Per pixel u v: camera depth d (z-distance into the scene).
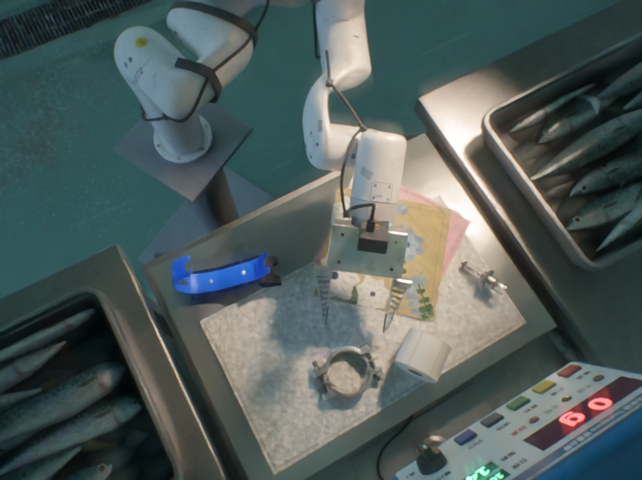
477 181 1.053
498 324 0.960
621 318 0.976
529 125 1.073
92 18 2.319
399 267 0.842
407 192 1.038
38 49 2.105
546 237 1.021
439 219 1.017
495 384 1.033
